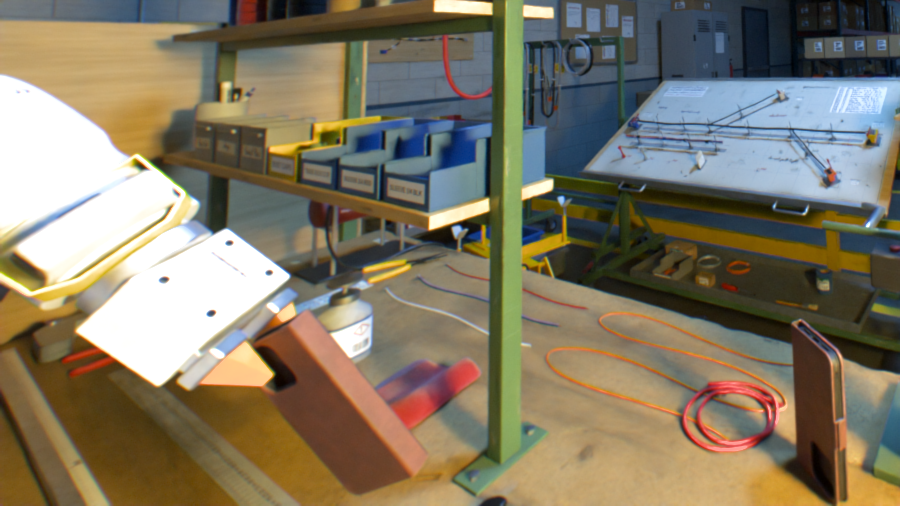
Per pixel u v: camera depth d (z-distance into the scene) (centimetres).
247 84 122.9
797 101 260.8
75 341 87.3
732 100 279.5
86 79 101.4
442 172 57.5
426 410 65.3
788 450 58.5
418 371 74.6
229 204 118.6
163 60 110.9
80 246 30.5
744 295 234.3
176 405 69.6
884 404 65.5
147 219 35.2
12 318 92.0
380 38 76.6
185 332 33.8
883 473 54.0
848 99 249.9
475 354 79.6
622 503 52.3
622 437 61.3
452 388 69.1
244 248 40.7
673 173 234.9
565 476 55.9
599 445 60.2
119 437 64.1
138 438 63.8
